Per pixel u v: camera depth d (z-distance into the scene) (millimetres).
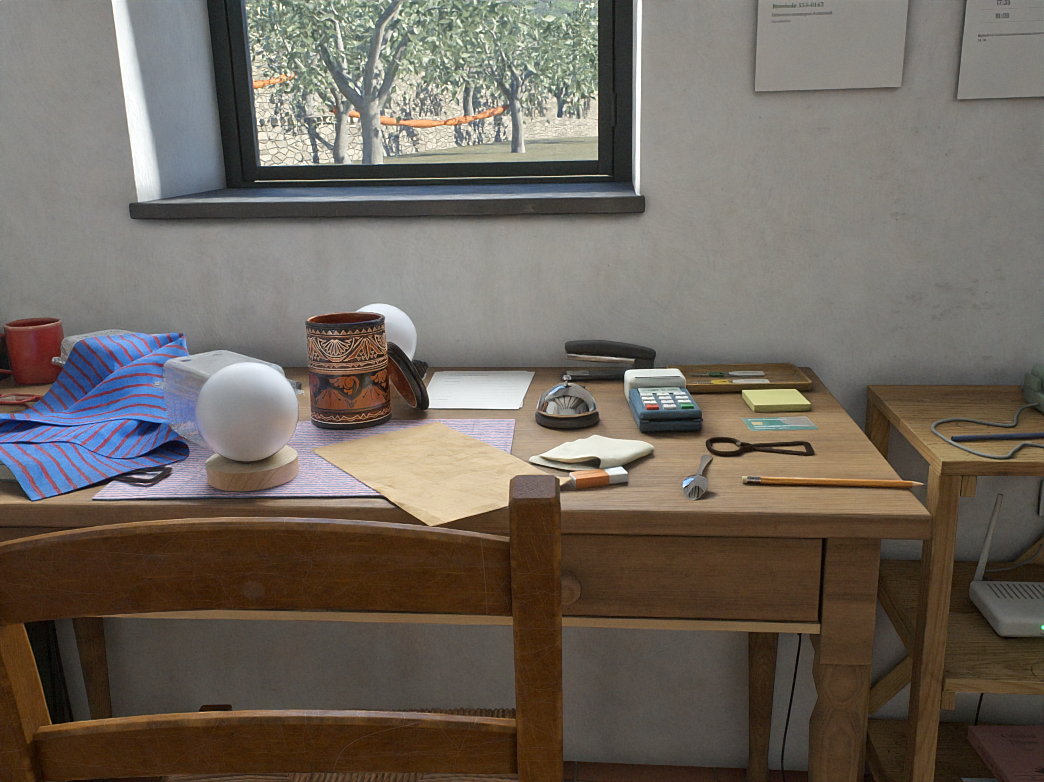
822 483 1041
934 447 1248
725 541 1027
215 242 1591
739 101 1466
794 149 1477
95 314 1643
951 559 1237
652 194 1513
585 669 1736
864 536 972
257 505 1026
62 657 1824
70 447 1154
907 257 1503
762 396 1348
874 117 1455
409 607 665
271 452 1066
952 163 1463
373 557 644
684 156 1494
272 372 1067
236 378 1040
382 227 1562
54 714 1793
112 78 1539
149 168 1621
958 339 1528
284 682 1799
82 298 1638
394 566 649
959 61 1426
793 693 1647
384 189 1796
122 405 1270
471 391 1438
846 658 1048
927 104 1445
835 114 1459
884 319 1530
